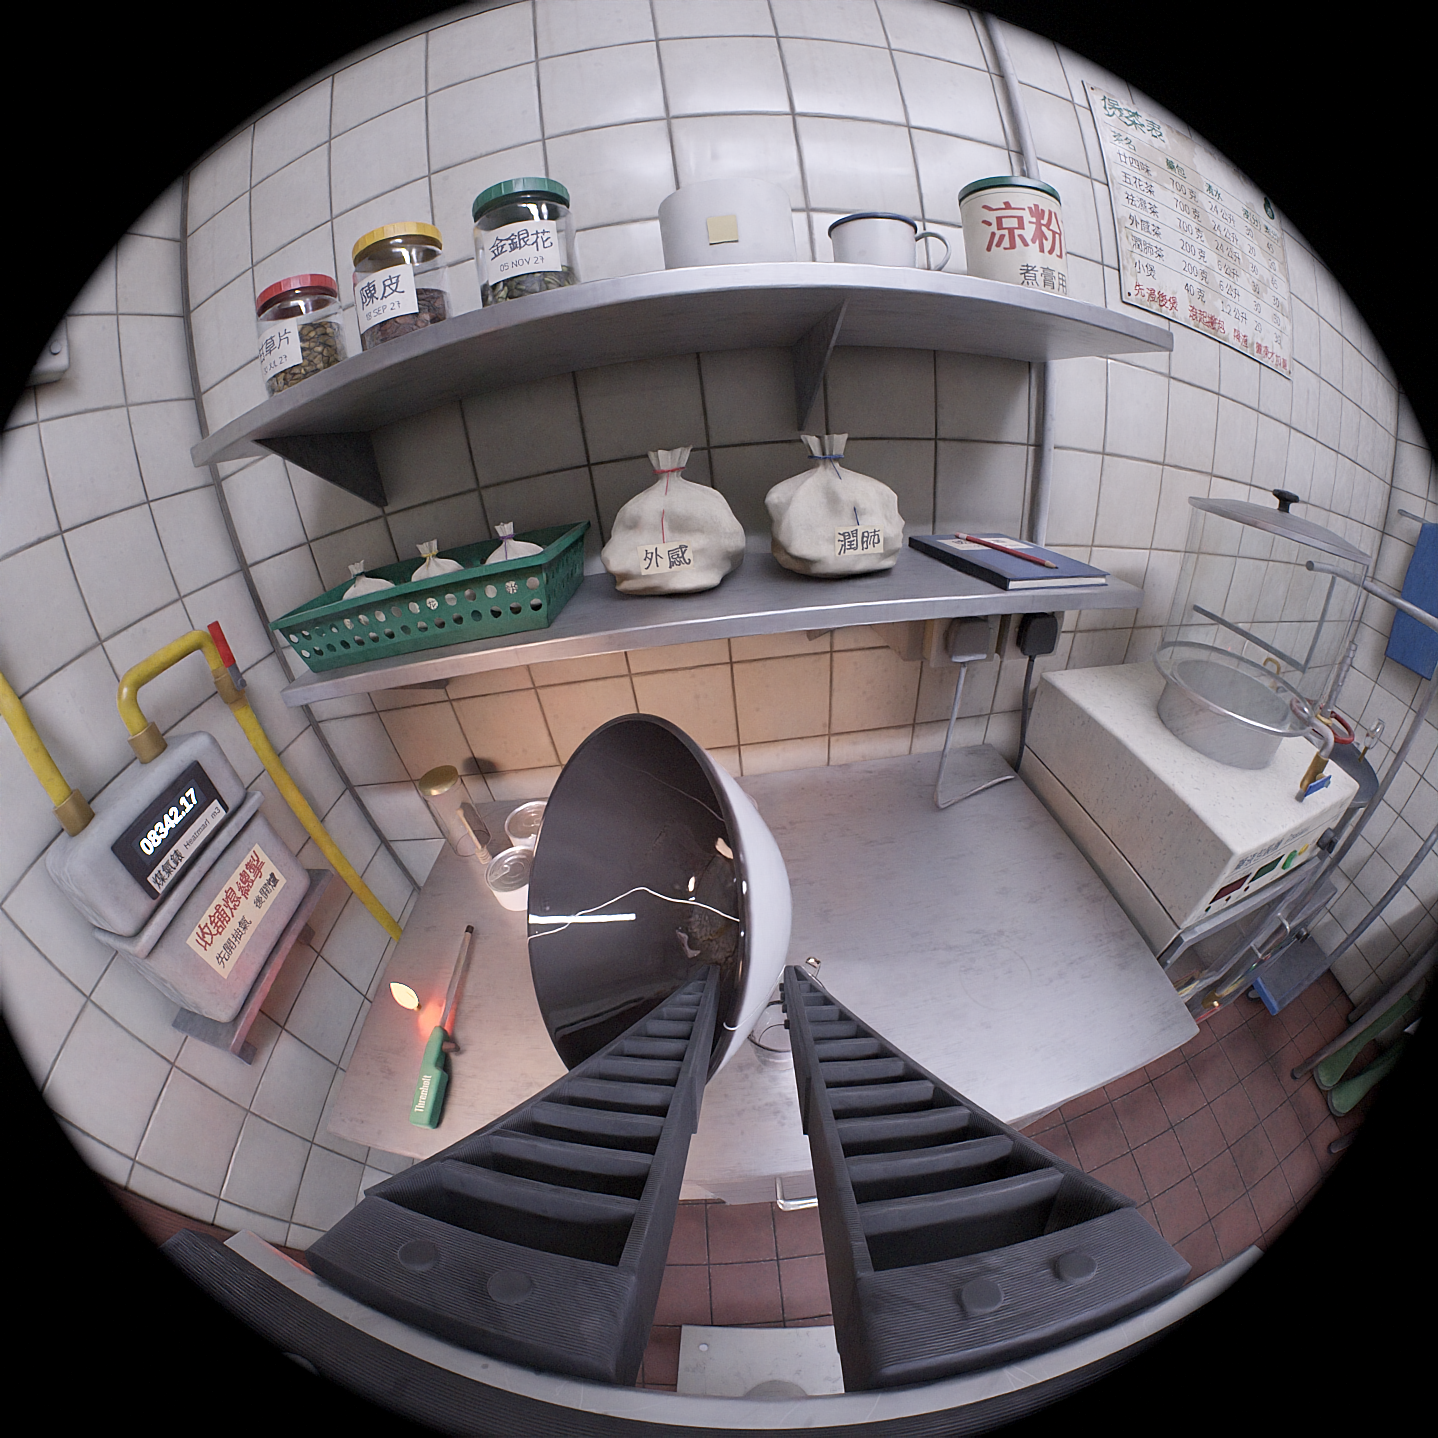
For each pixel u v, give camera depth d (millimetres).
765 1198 650
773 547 496
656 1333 519
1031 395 494
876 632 653
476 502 552
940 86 242
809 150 325
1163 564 622
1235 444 487
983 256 302
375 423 449
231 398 407
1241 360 399
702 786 198
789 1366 430
